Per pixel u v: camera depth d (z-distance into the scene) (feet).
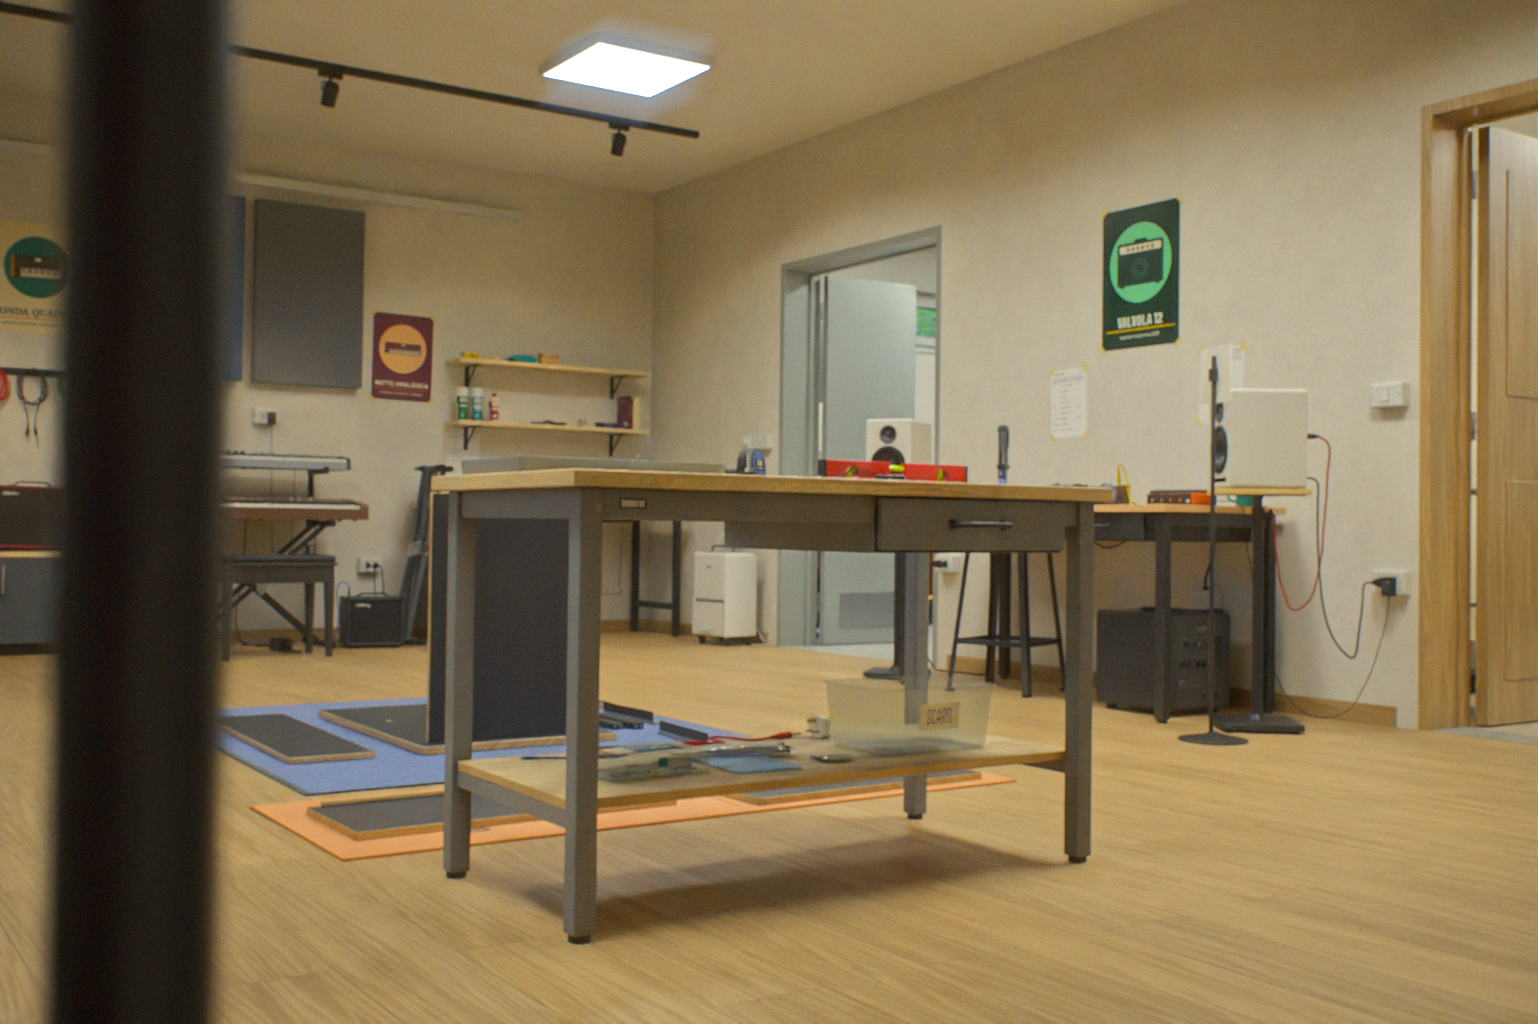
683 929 8.024
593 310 30.610
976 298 22.952
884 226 24.888
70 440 0.633
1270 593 18.003
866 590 28.078
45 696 18.171
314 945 7.631
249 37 21.606
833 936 7.924
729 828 10.732
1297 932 8.122
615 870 9.378
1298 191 18.145
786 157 27.341
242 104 25.084
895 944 7.786
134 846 0.628
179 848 0.639
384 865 9.434
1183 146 19.641
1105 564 20.630
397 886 8.893
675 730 15.144
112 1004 0.624
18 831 10.317
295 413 27.189
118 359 0.628
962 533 9.155
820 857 9.824
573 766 7.729
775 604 27.335
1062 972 7.330
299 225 27.002
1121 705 18.672
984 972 7.313
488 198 29.335
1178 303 19.653
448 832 9.109
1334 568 17.620
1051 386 21.566
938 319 23.688
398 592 28.248
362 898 8.598
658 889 8.901
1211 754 14.627
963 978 7.211
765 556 27.641
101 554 0.628
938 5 19.925
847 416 27.860
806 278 27.582
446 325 28.827
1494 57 16.110
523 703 14.597
